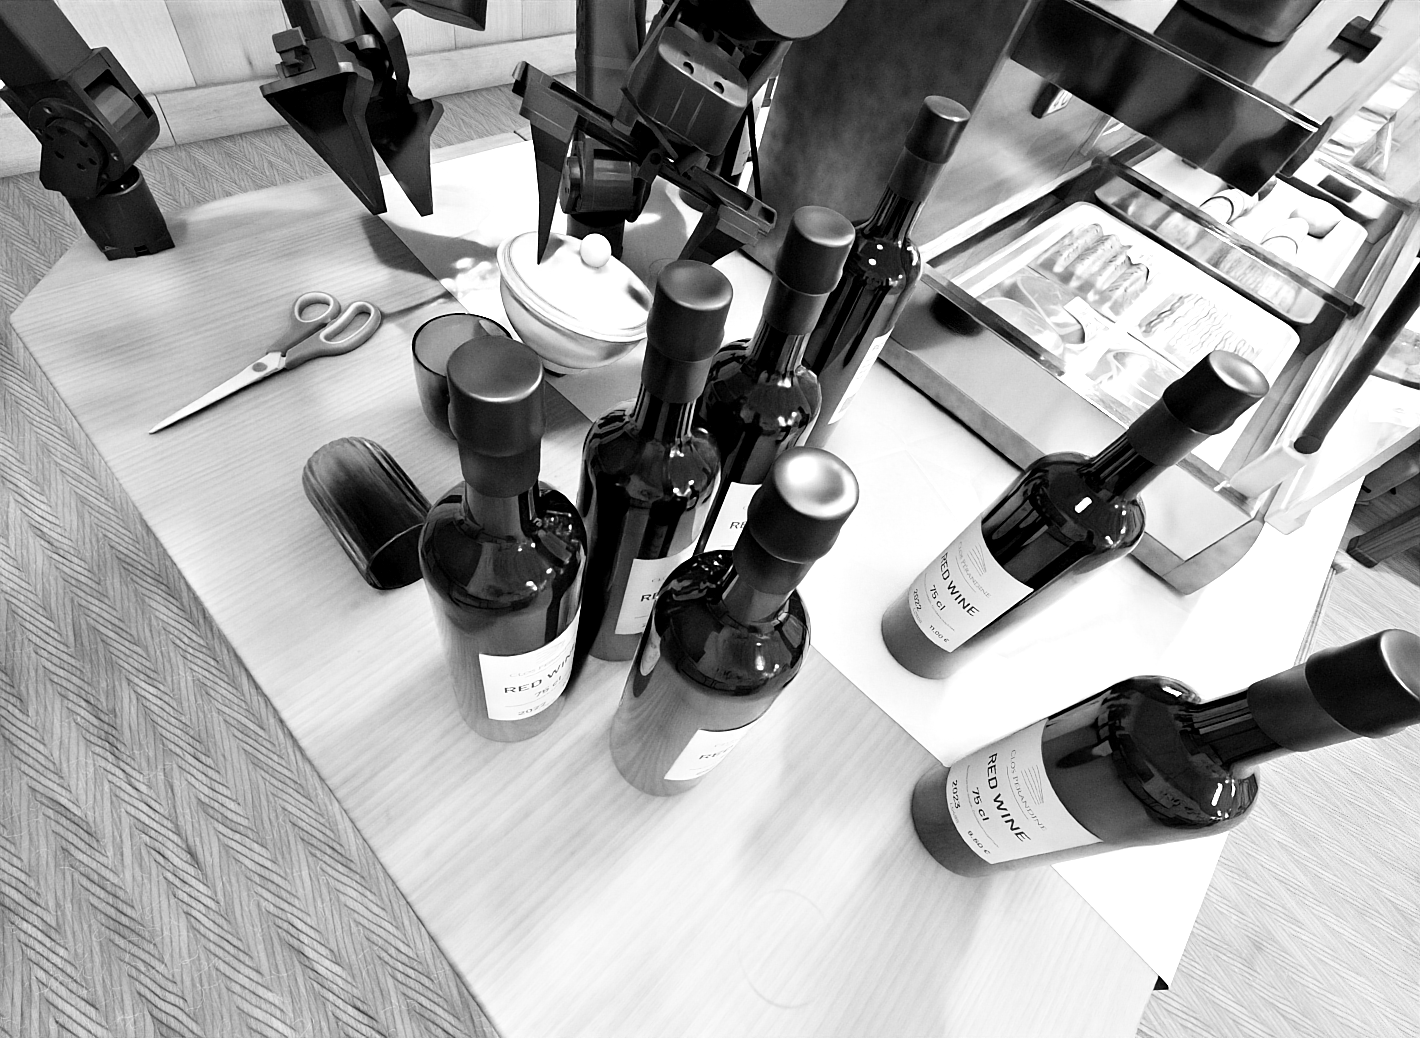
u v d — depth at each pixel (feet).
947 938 1.400
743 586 0.827
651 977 1.255
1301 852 4.339
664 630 0.930
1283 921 4.054
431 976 3.062
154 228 1.959
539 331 1.378
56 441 4.128
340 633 1.489
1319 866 4.310
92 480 4.037
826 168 2.169
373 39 1.399
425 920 1.233
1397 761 4.917
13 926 2.862
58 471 4.024
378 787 1.336
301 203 2.259
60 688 3.393
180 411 1.694
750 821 1.448
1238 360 1.014
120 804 3.178
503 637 0.975
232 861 3.145
